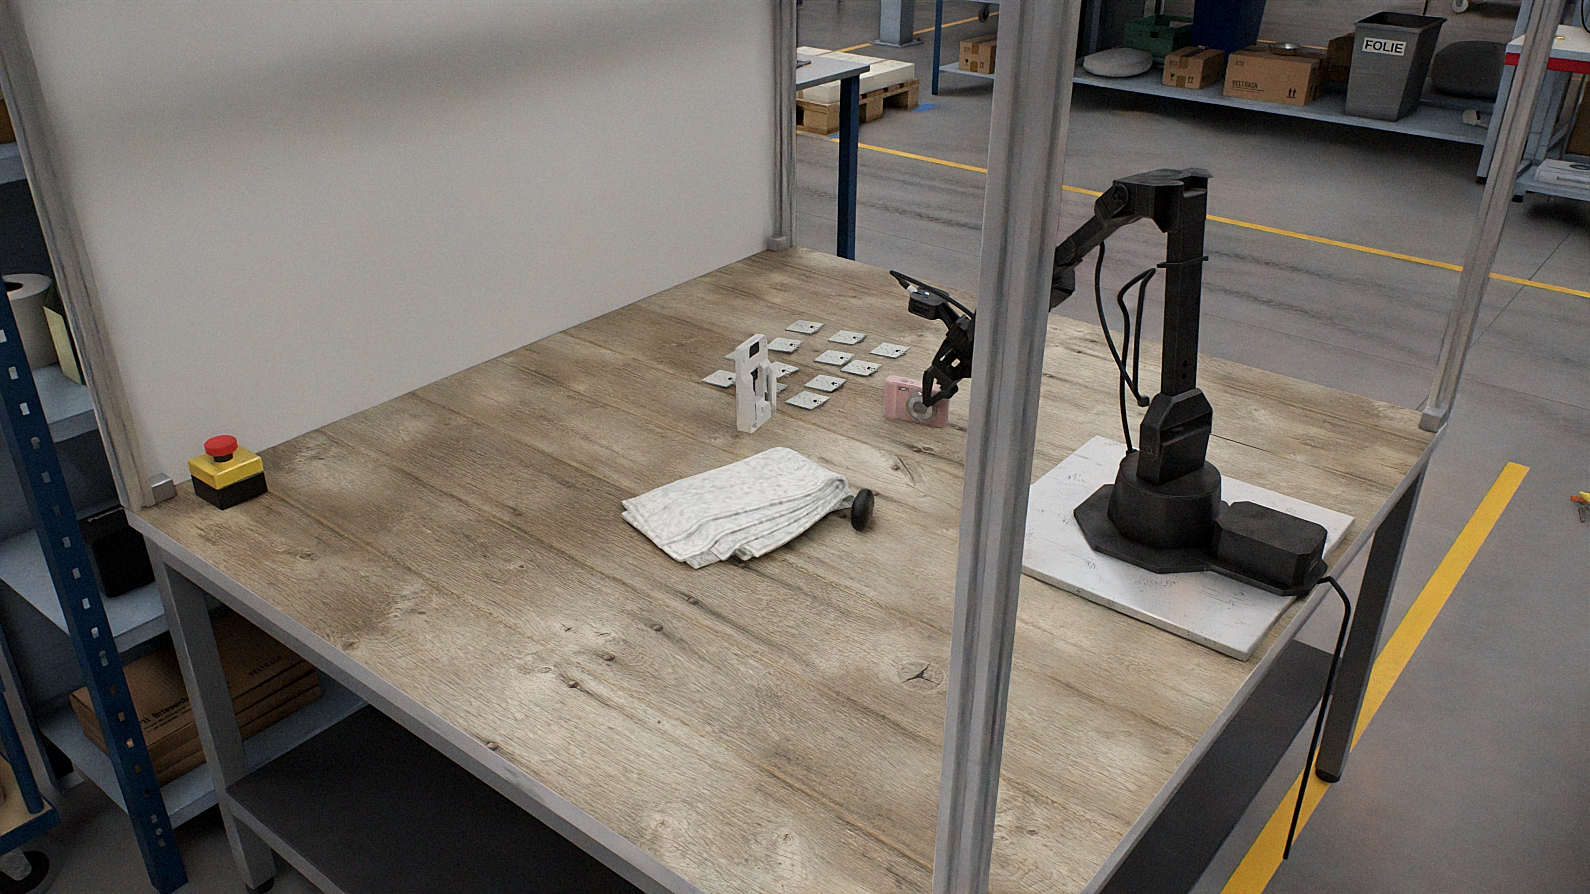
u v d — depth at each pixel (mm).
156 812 1939
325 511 1672
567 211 2141
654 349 2146
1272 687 2095
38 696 2149
